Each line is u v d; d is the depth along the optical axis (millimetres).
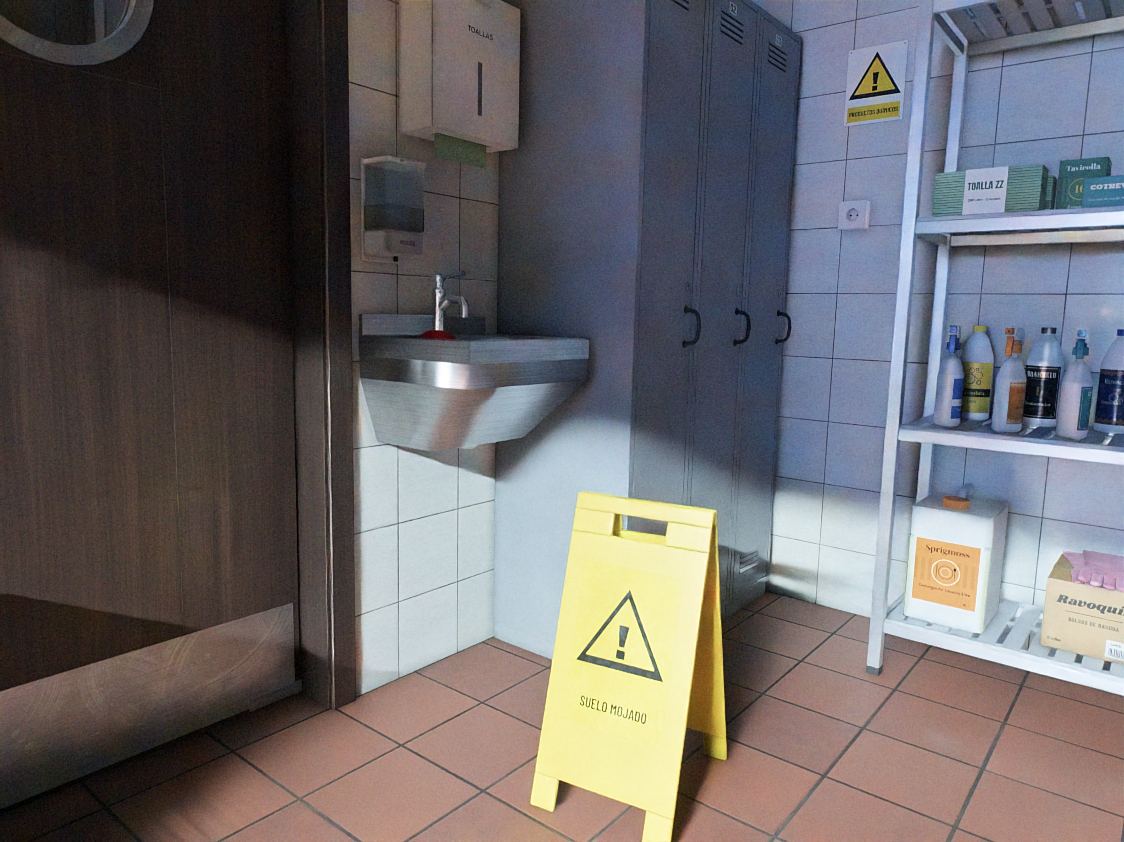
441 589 2063
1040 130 2060
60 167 1373
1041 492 2132
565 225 1945
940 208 1909
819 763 1642
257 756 1618
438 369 1618
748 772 1603
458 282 2000
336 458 1747
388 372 1721
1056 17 2017
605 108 1840
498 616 2218
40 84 1337
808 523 2557
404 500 1932
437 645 2073
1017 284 2124
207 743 1662
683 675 1387
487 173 2042
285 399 1764
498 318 2116
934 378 2242
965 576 1946
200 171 1564
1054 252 2064
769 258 2388
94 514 1474
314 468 1764
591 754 1440
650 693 1408
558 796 1508
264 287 1697
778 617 2441
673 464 2055
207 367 1616
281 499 1782
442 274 1955
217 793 1492
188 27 1518
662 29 1811
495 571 2210
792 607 2529
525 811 1460
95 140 1412
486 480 2157
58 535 1429
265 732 1710
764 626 2367
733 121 2122
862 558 2456
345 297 1723
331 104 1648
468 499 2109
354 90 1703
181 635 1630
